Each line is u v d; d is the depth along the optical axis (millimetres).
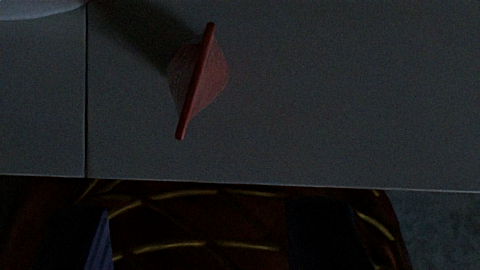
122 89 392
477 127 362
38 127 400
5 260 1096
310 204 168
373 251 998
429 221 1169
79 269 155
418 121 366
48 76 399
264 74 379
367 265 145
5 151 403
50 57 399
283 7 377
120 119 392
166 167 388
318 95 375
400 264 885
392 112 368
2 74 403
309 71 375
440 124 365
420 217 1172
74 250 162
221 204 1029
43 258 162
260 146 380
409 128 367
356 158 372
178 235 1039
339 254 147
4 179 1290
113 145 393
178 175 387
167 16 388
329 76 374
